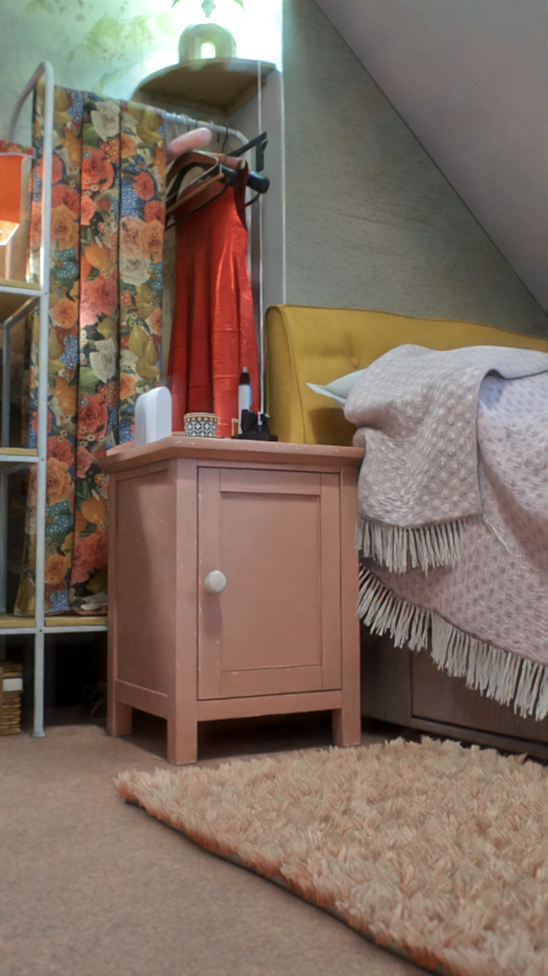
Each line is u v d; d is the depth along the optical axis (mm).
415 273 2861
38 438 2166
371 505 1974
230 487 1907
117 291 2458
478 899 970
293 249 2652
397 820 1309
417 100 2800
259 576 1932
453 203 2957
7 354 2483
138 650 2025
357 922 954
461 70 2627
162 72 2729
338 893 1016
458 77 2651
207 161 2468
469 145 2806
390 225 2827
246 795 1458
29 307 2290
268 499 1954
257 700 1902
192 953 928
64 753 1932
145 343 2449
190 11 2871
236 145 2910
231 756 1901
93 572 2355
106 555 2385
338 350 2494
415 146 2898
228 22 2876
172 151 2545
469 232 2981
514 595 1672
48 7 2702
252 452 1910
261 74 2741
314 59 2736
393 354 2246
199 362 2570
